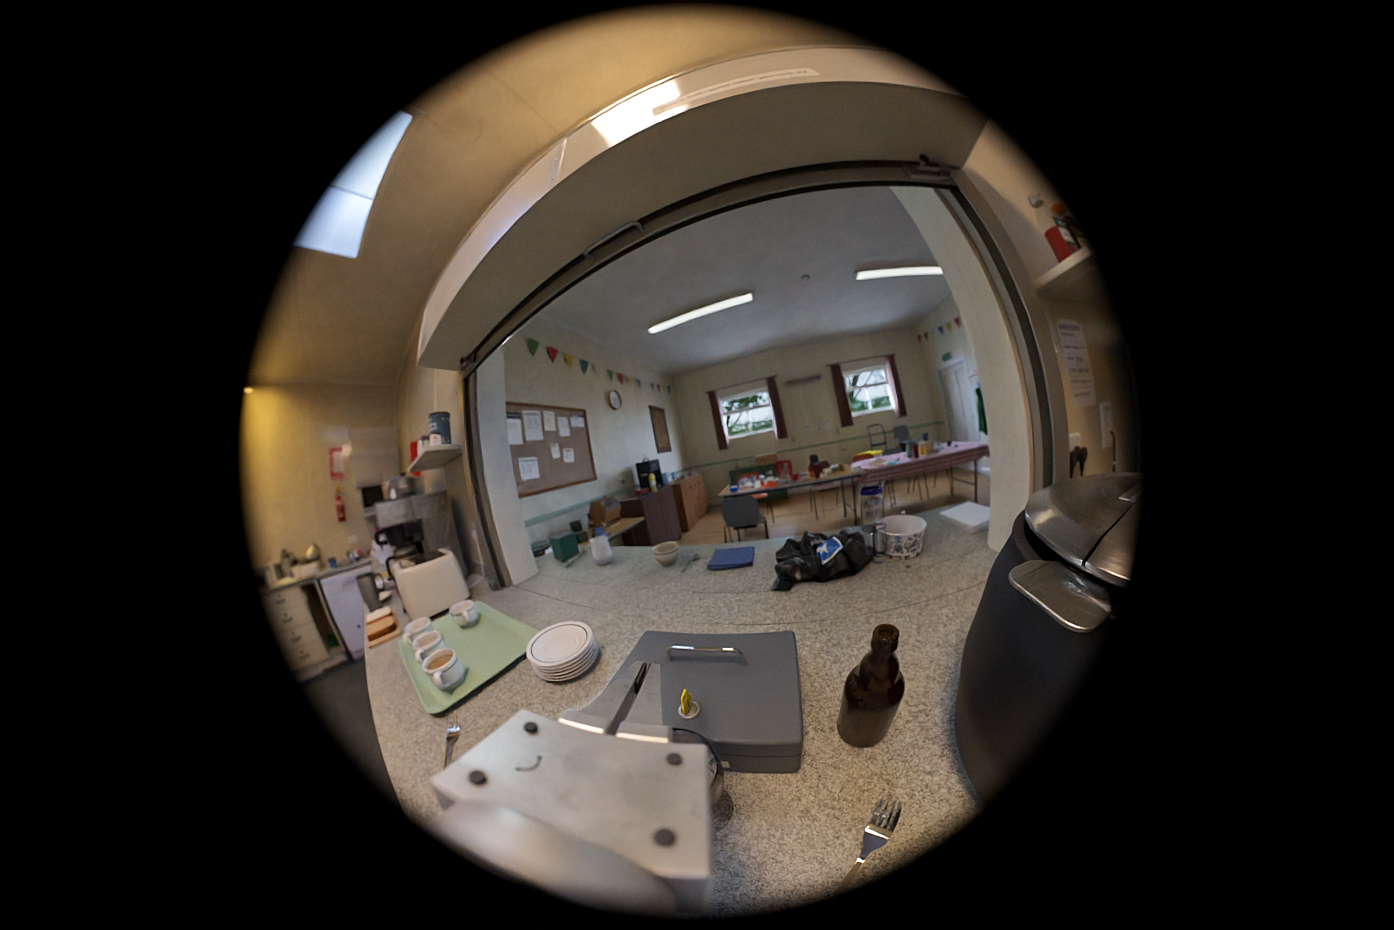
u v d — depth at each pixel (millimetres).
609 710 86
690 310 2998
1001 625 78
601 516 2348
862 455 3363
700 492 4902
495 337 598
